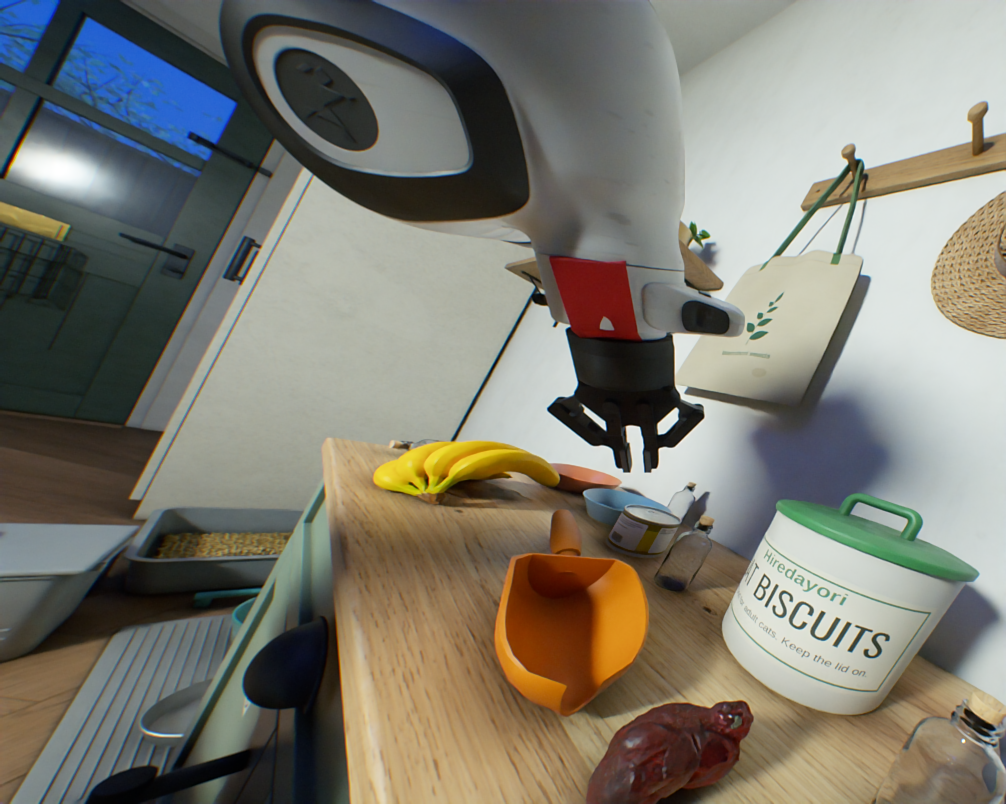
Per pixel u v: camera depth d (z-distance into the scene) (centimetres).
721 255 83.5
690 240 79.8
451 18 13.0
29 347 133.8
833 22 86.3
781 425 59.7
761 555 28.8
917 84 65.4
